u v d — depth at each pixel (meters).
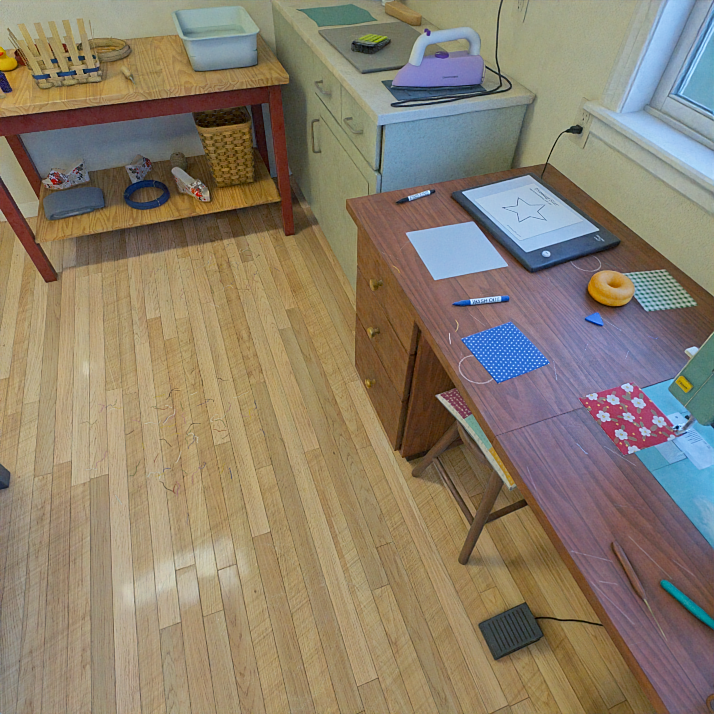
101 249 2.380
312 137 1.976
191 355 1.945
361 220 1.258
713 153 1.089
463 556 1.409
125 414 1.756
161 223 2.533
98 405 1.779
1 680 1.228
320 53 1.685
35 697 1.206
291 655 1.275
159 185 2.329
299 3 2.052
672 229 1.167
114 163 2.512
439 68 1.421
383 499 1.562
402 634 1.312
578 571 0.700
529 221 1.235
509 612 1.303
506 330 1.007
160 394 1.817
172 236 2.461
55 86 1.771
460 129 1.483
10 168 2.365
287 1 2.068
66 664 1.253
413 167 1.524
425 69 1.420
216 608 1.346
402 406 1.389
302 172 2.468
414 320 1.123
